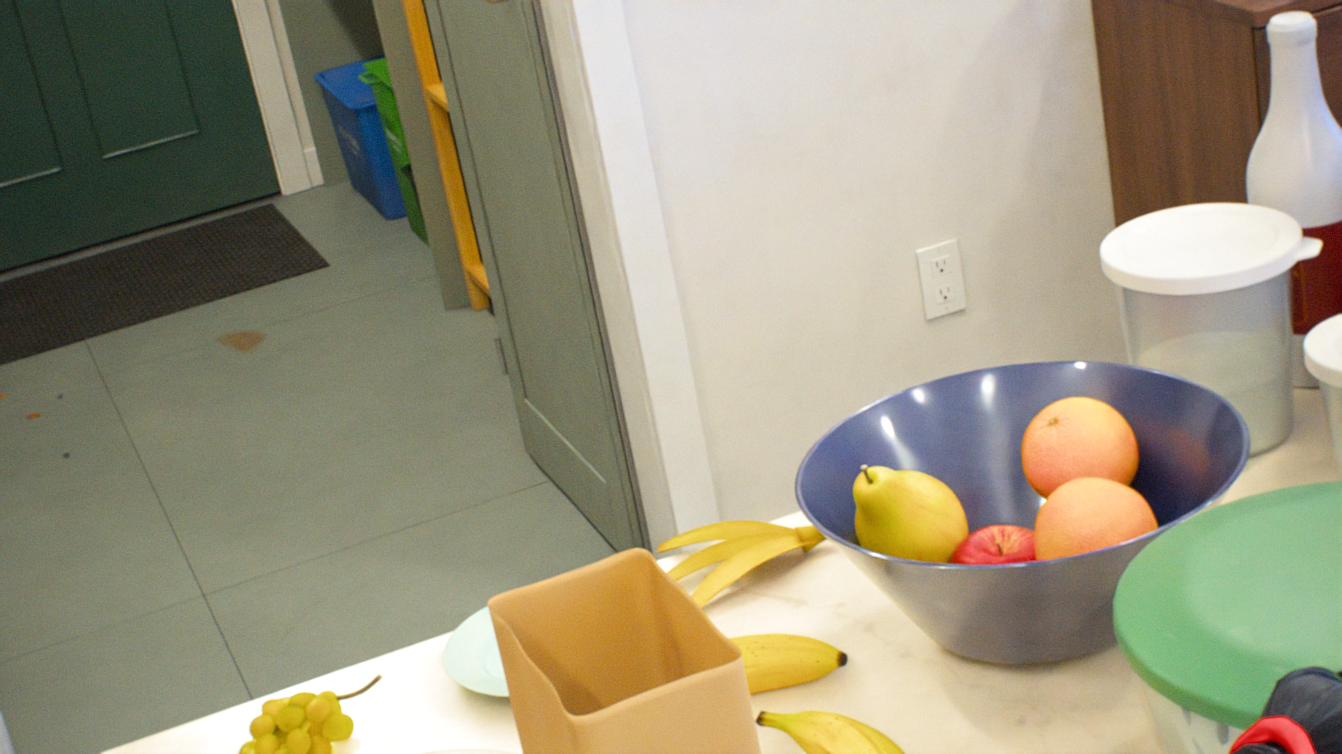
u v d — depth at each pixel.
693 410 3.385
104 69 5.630
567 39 3.175
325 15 5.748
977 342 3.550
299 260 5.372
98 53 5.613
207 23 5.687
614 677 1.177
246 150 5.823
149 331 5.120
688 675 1.148
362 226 5.539
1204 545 1.265
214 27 5.696
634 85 3.190
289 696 1.597
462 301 4.907
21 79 5.566
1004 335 3.564
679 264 3.321
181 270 5.461
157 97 5.699
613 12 3.146
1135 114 3.405
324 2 5.736
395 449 4.275
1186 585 1.229
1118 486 1.404
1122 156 3.480
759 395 3.438
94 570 4.025
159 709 3.525
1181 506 1.495
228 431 4.501
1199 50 3.187
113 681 3.635
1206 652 1.171
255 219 5.728
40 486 4.416
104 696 3.594
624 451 3.557
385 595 3.739
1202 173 3.278
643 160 3.231
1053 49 3.436
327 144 5.853
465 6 3.585
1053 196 3.517
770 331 3.411
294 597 3.791
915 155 3.407
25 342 5.186
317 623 3.692
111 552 4.081
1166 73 3.287
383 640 3.599
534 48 3.294
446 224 4.839
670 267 3.299
